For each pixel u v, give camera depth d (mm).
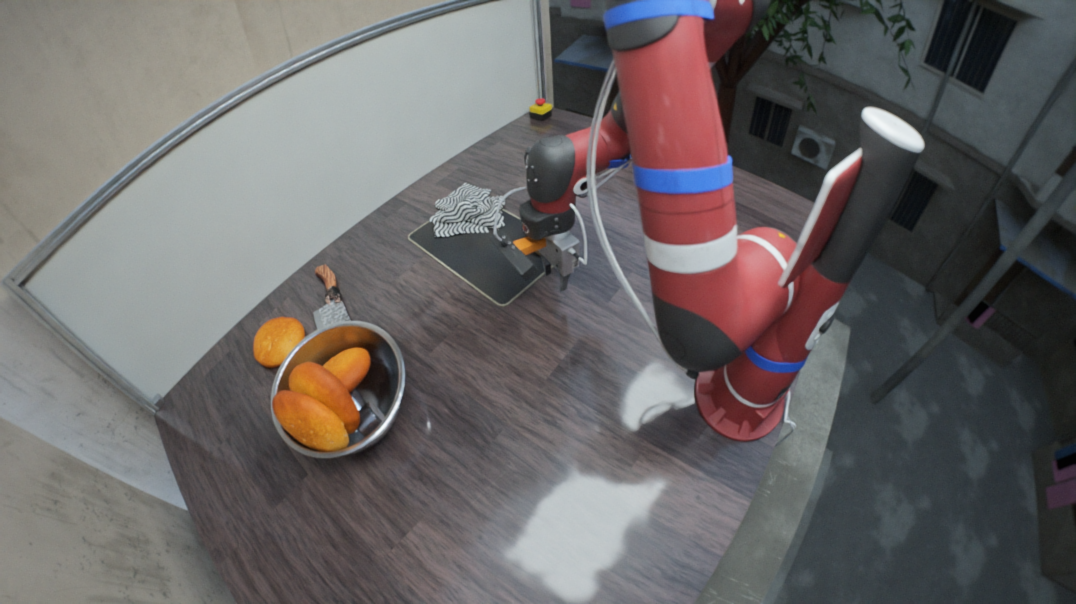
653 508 606
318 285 1026
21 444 407
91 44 377
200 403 780
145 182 587
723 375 682
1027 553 1827
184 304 788
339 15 930
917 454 3412
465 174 1319
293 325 887
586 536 587
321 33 920
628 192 1191
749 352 589
